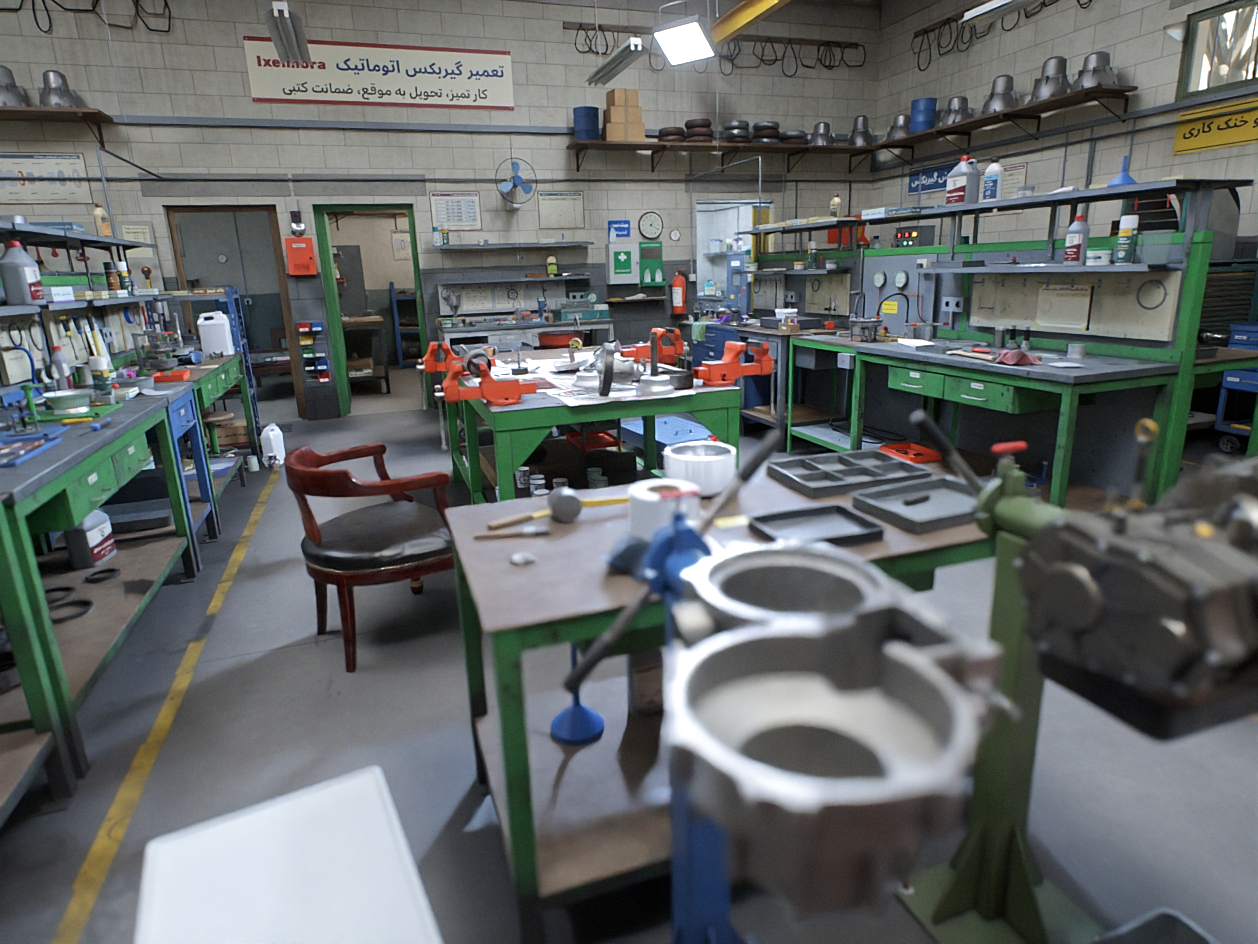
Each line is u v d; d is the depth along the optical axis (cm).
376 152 698.0
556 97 740.0
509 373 393.0
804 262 571.5
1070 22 620.9
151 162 641.9
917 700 68.6
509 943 154.4
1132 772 198.2
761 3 608.8
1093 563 100.7
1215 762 200.9
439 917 161.3
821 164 853.1
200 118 642.1
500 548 158.5
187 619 308.8
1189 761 201.6
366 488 244.2
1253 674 93.0
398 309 1145.6
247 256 1061.0
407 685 253.0
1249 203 511.9
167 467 336.0
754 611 97.9
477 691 195.1
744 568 95.4
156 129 637.7
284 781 206.8
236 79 648.3
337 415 741.3
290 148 674.0
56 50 603.3
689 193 808.9
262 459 544.4
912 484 182.7
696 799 60.5
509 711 127.4
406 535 264.7
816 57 820.9
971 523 163.2
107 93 620.8
